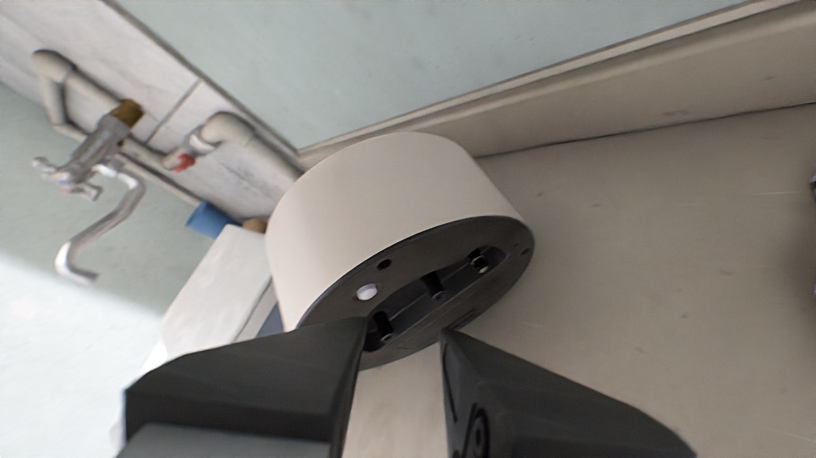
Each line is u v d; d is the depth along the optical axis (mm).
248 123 371
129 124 448
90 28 324
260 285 194
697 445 111
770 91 143
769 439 102
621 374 134
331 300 106
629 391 130
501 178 235
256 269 210
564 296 165
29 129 624
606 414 52
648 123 179
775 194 134
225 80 331
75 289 669
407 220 105
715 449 108
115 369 712
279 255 127
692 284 136
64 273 459
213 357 53
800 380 105
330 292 103
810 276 115
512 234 127
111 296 708
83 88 418
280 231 128
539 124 209
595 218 177
